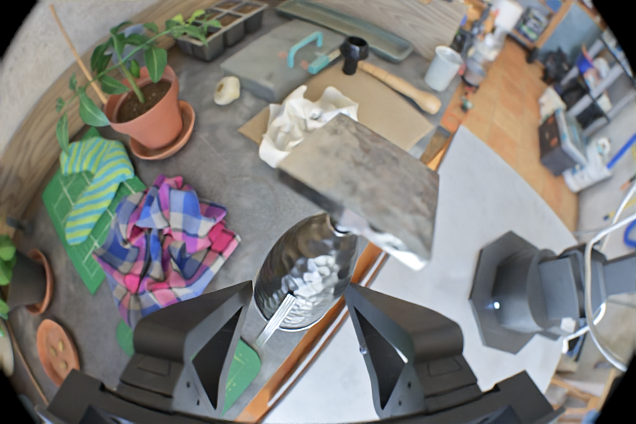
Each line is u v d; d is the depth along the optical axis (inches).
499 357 11.46
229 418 9.01
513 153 59.11
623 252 29.43
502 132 61.34
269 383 30.63
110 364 9.01
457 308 12.44
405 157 3.38
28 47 5.72
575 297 7.47
